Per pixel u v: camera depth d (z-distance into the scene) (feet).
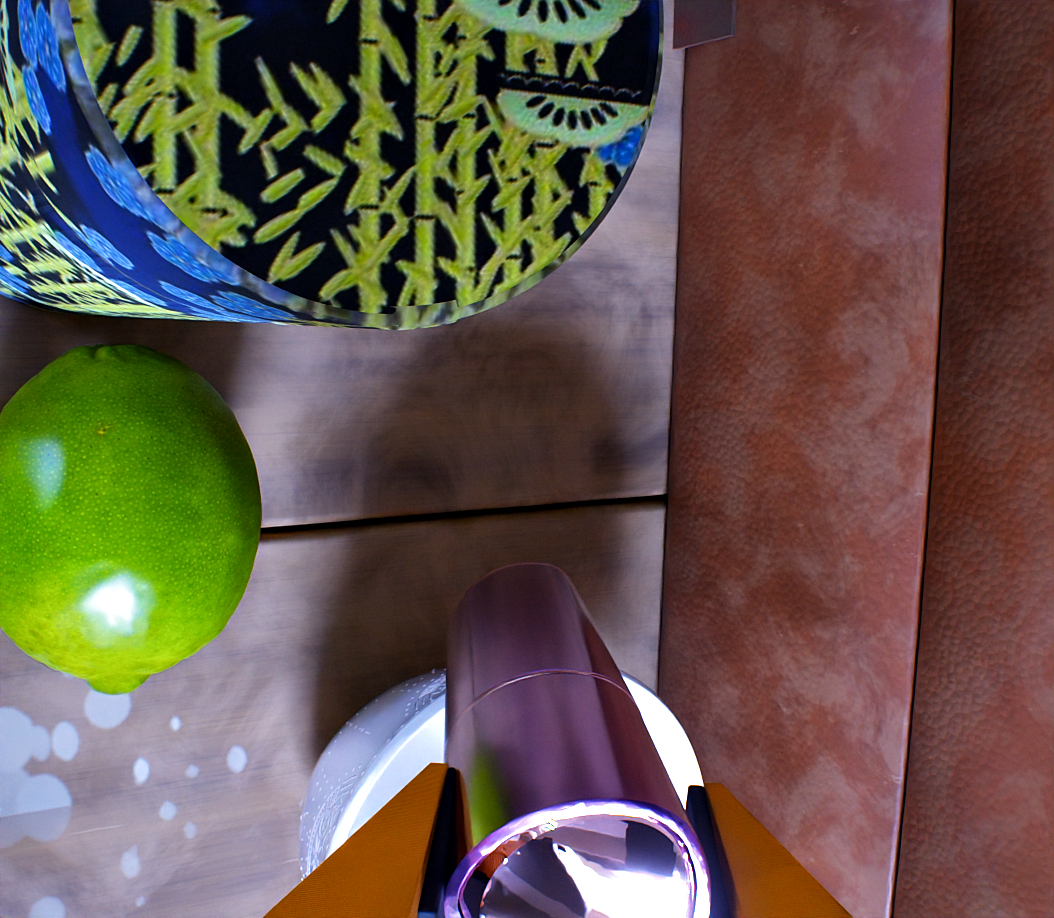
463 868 0.411
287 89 0.431
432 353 1.038
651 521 1.183
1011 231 0.843
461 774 0.481
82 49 0.392
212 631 0.804
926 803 0.921
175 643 0.779
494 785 0.436
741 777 1.096
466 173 0.473
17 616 0.752
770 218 1.043
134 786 0.942
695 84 1.116
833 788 1.002
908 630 0.933
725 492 1.103
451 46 0.463
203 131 0.417
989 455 0.866
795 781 1.039
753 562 1.076
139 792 0.945
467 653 0.631
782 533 1.045
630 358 1.147
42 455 0.735
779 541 1.048
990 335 0.862
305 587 1.001
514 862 0.401
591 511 1.147
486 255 0.482
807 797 1.028
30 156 0.483
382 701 0.925
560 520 1.127
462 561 1.077
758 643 1.074
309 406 0.985
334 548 1.011
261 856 1.006
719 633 1.116
